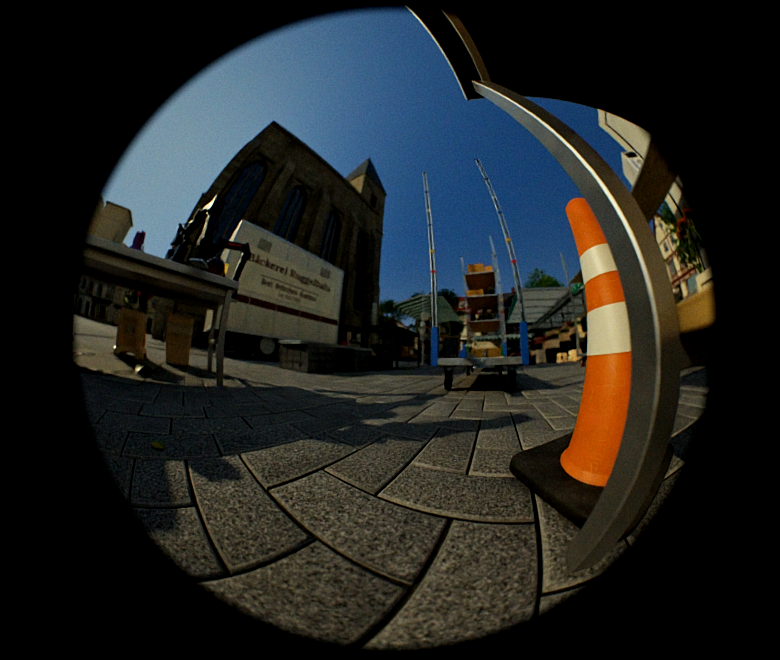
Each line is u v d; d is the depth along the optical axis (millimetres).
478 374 2191
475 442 361
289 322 3620
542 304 6278
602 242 134
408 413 621
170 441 120
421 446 359
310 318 4130
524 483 163
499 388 1056
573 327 4351
